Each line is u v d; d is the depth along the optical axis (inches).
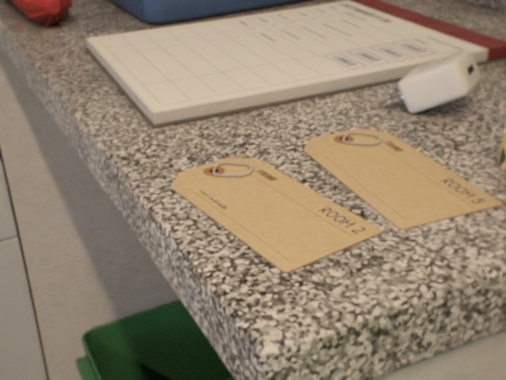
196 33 25.40
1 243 43.10
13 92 39.74
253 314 11.42
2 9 31.58
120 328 47.98
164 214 14.50
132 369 49.69
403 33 24.13
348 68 21.10
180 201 14.98
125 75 21.40
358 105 19.57
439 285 11.96
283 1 30.29
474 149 16.67
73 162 42.95
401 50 22.43
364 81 20.76
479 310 12.49
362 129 17.96
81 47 25.90
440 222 13.77
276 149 17.17
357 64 21.40
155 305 50.10
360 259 12.72
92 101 20.75
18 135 40.84
